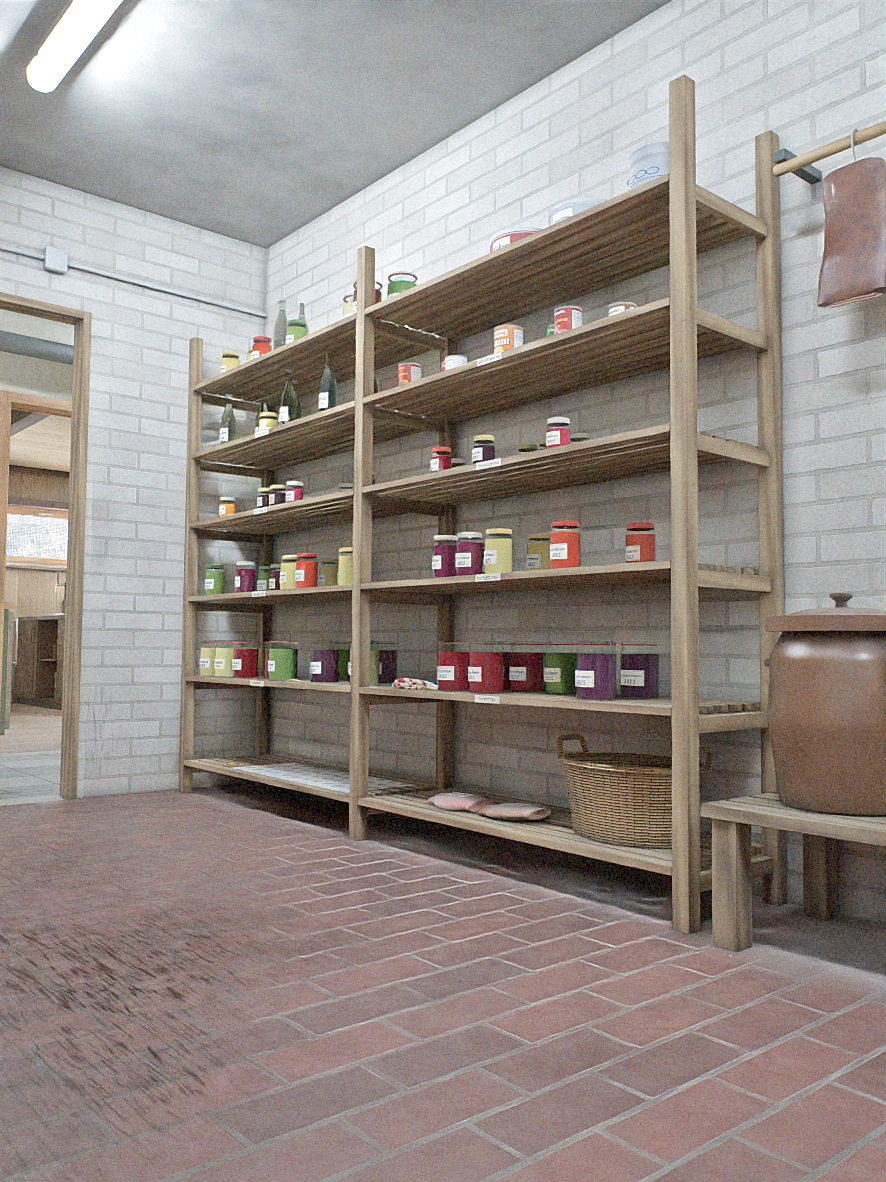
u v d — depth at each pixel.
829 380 2.386
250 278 4.537
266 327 4.567
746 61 2.609
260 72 3.183
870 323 2.312
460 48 3.045
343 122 3.482
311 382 4.040
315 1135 1.244
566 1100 1.347
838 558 2.348
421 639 3.570
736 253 2.606
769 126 2.546
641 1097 1.358
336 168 3.818
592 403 2.978
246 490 4.481
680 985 1.812
